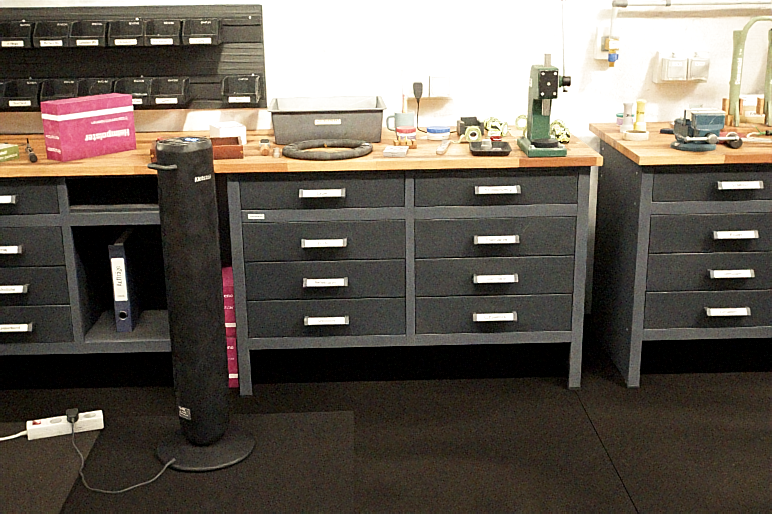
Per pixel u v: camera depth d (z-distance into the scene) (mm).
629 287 3346
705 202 3204
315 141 3329
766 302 3315
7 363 3687
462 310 3291
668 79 3706
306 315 3280
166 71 3674
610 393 3354
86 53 3646
